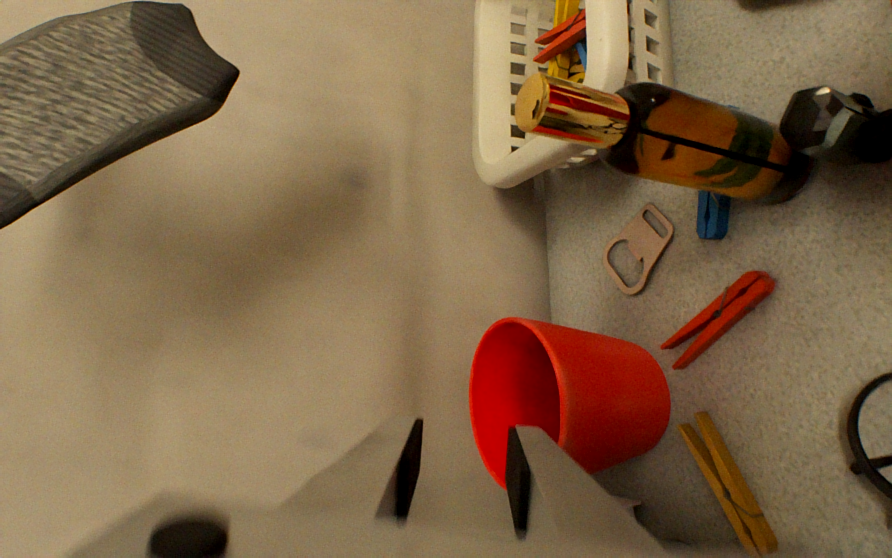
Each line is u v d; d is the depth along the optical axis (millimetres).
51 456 264
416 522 339
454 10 437
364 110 383
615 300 333
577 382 241
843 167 202
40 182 184
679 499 271
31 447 261
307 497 75
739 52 253
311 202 352
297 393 324
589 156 338
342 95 378
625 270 326
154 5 212
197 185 324
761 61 240
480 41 374
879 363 185
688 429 264
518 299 406
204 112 215
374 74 392
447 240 390
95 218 296
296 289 337
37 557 252
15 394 263
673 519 273
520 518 96
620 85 240
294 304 334
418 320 368
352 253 357
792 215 223
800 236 218
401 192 382
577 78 339
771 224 232
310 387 328
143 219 307
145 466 282
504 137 370
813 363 209
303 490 77
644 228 309
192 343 305
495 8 379
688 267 278
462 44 433
